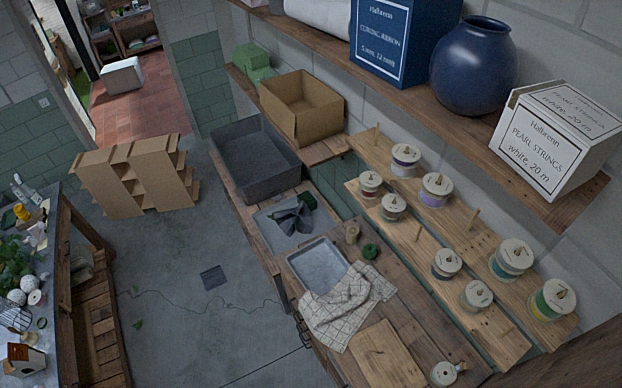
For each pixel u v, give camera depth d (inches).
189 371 71.31
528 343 30.16
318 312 46.25
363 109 46.20
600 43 15.28
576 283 23.46
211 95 125.75
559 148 14.55
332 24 31.41
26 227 60.43
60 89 94.12
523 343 30.26
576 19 16.00
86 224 82.13
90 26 201.73
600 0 13.93
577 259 22.78
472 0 22.64
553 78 19.49
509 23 20.71
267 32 67.07
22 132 91.53
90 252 85.98
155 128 147.14
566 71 18.32
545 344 22.13
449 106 21.57
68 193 117.63
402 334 44.16
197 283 89.15
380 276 51.05
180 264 93.79
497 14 21.24
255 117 89.01
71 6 168.52
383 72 26.04
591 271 21.68
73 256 78.15
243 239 99.68
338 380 53.05
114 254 94.85
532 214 26.15
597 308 21.81
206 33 107.17
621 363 12.66
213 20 105.06
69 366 44.51
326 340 44.15
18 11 69.77
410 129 38.21
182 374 70.70
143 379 69.26
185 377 70.19
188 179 104.09
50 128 97.15
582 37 16.21
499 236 31.17
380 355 41.62
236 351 75.15
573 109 14.97
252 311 82.85
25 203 66.43
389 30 22.95
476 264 28.08
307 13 34.10
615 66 14.97
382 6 22.26
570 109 14.97
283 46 62.44
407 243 41.05
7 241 57.93
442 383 37.15
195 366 72.26
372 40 25.27
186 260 94.77
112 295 79.91
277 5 40.54
